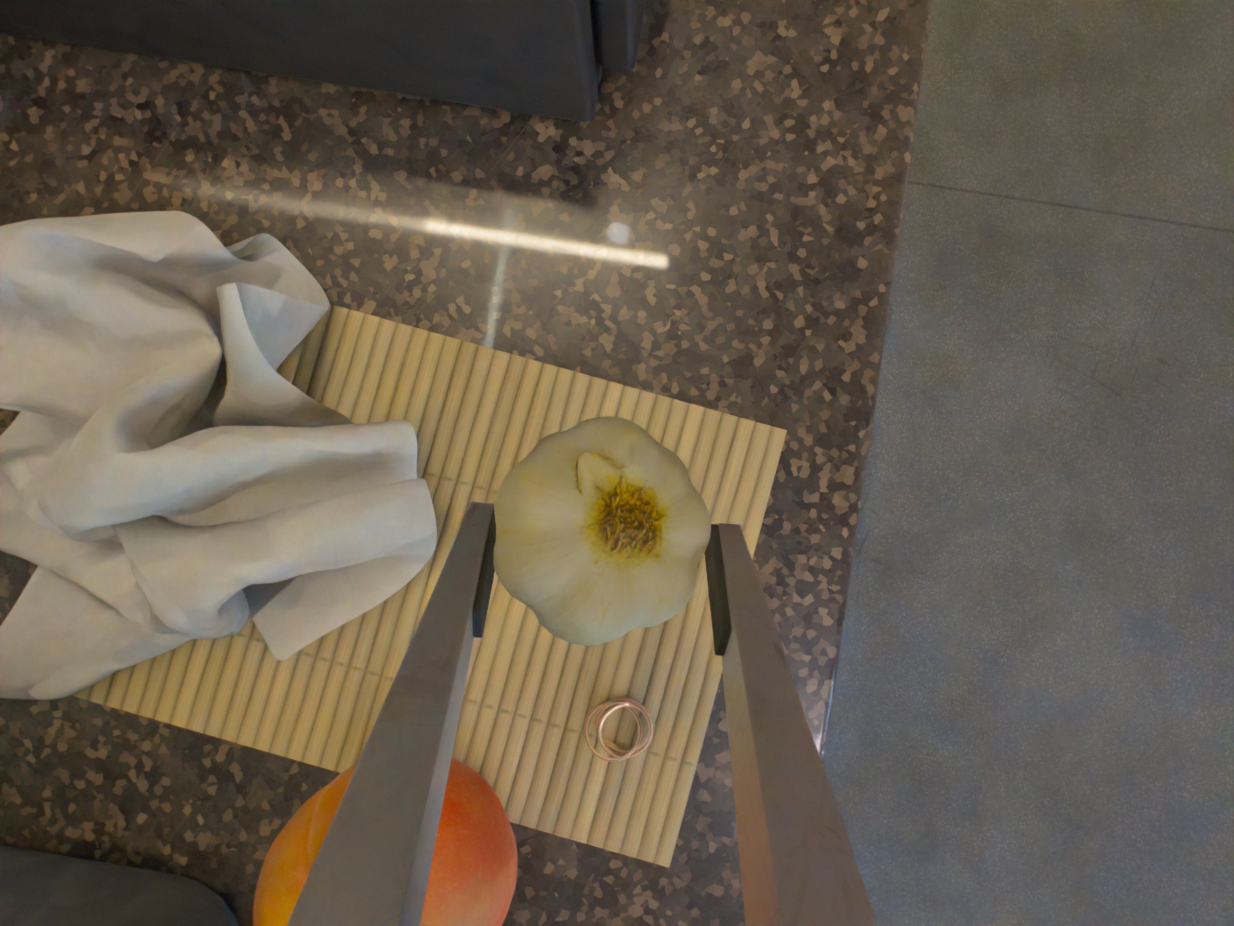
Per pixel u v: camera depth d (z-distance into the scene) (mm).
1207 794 1195
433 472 301
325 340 304
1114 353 1232
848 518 303
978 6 1263
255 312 255
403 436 273
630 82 313
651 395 302
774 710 141
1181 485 1220
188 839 297
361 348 303
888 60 313
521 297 308
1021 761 1199
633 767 294
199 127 312
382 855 111
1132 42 1259
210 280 296
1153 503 1219
